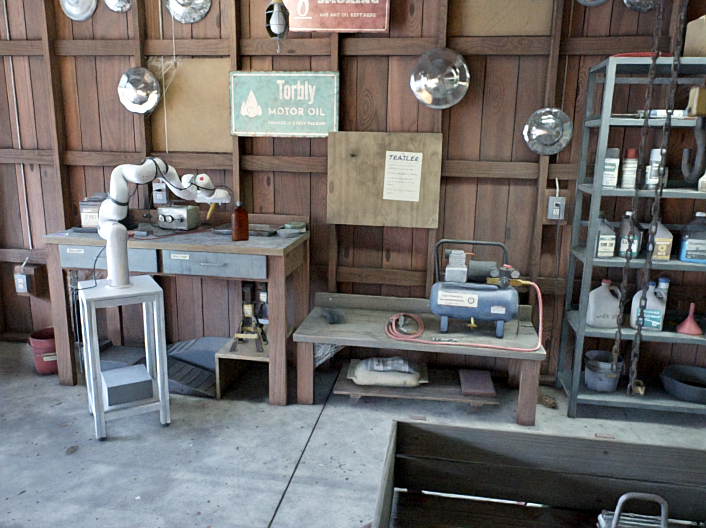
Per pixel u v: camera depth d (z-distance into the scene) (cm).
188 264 302.7
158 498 232.3
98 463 256.1
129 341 396.9
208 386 329.0
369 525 167.7
